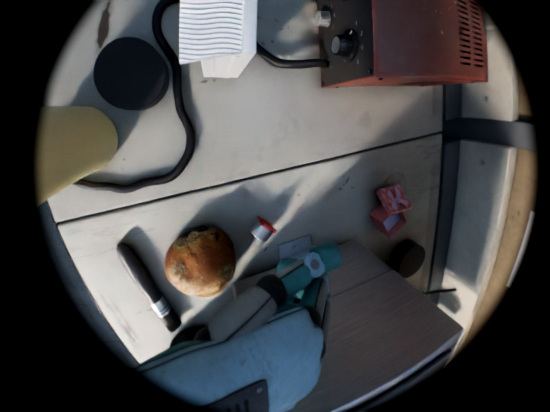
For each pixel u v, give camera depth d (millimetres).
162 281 320
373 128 380
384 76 221
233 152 313
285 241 374
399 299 265
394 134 398
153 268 312
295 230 375
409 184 439
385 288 286
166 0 235
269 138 325
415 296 263
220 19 162
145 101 237
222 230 333
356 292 289
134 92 232
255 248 358
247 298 123
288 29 299
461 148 458
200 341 101
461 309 510
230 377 89
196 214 315
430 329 216
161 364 86
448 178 471
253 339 104
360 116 366
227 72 249
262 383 94
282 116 324
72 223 262
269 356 101
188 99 279
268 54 284
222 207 325
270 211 352
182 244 285
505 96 343
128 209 284
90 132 196
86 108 221
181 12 159
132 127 265
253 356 98
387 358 198
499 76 343
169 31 254
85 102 240
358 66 238
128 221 287
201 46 165
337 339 230
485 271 438
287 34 300
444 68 246
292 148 340
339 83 279
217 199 320
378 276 312
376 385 174
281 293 132
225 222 332
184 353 92
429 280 550
